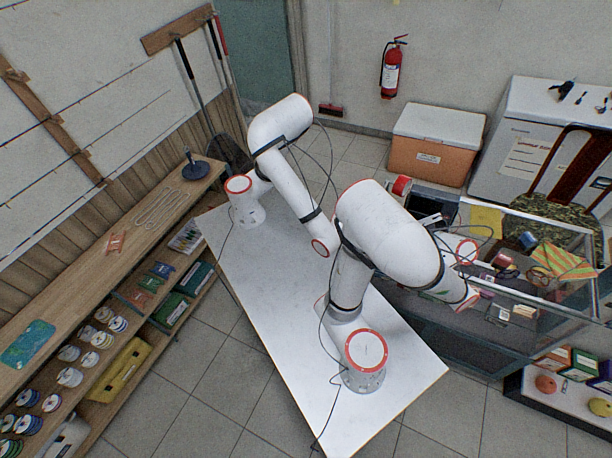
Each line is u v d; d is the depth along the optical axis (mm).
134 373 1829
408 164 2787
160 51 1619
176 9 1628
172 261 1919
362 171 2981
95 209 1561
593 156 1690
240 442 1677
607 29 1940
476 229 1300
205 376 1904
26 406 1430
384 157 3089
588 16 1934
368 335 830
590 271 1141
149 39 1530
